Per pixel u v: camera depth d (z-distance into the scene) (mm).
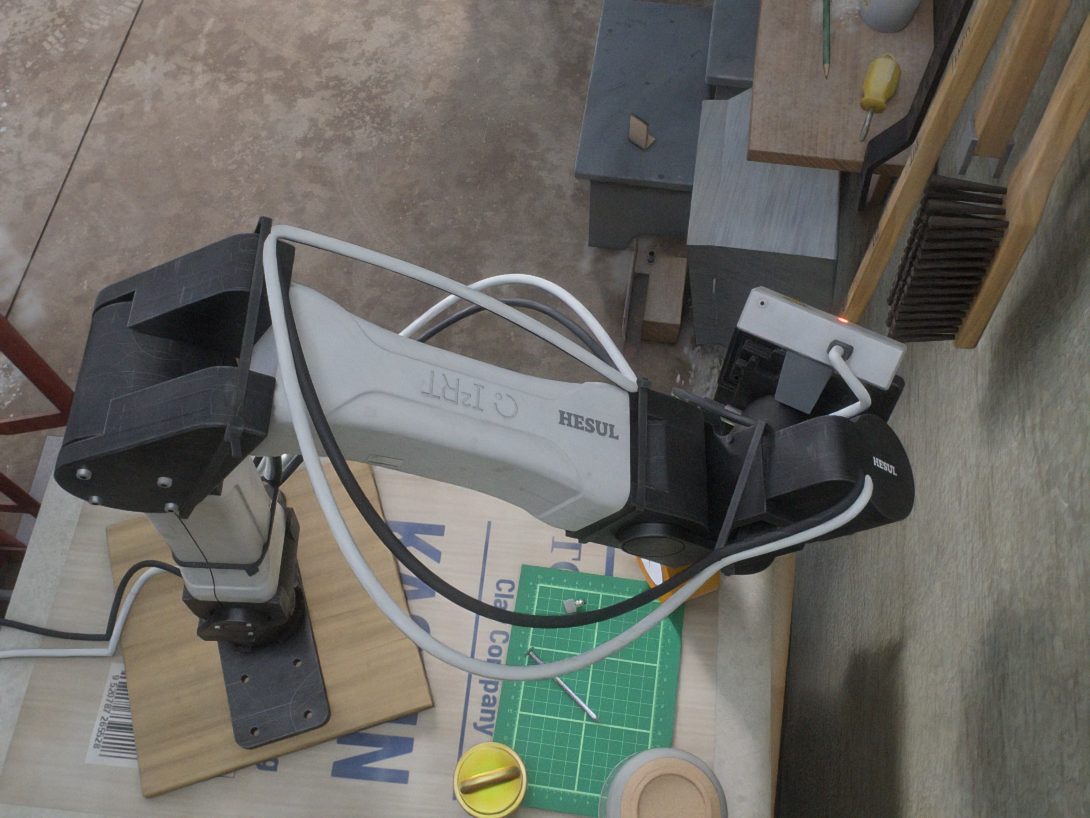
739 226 1359
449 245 2001
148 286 466
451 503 878
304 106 2154
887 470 543
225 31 2247
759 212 1352
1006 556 749
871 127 1094
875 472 534
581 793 775
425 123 2130
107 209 2049
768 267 1347
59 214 2046
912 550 987
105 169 2092
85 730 803
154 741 787
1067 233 713
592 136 1792
